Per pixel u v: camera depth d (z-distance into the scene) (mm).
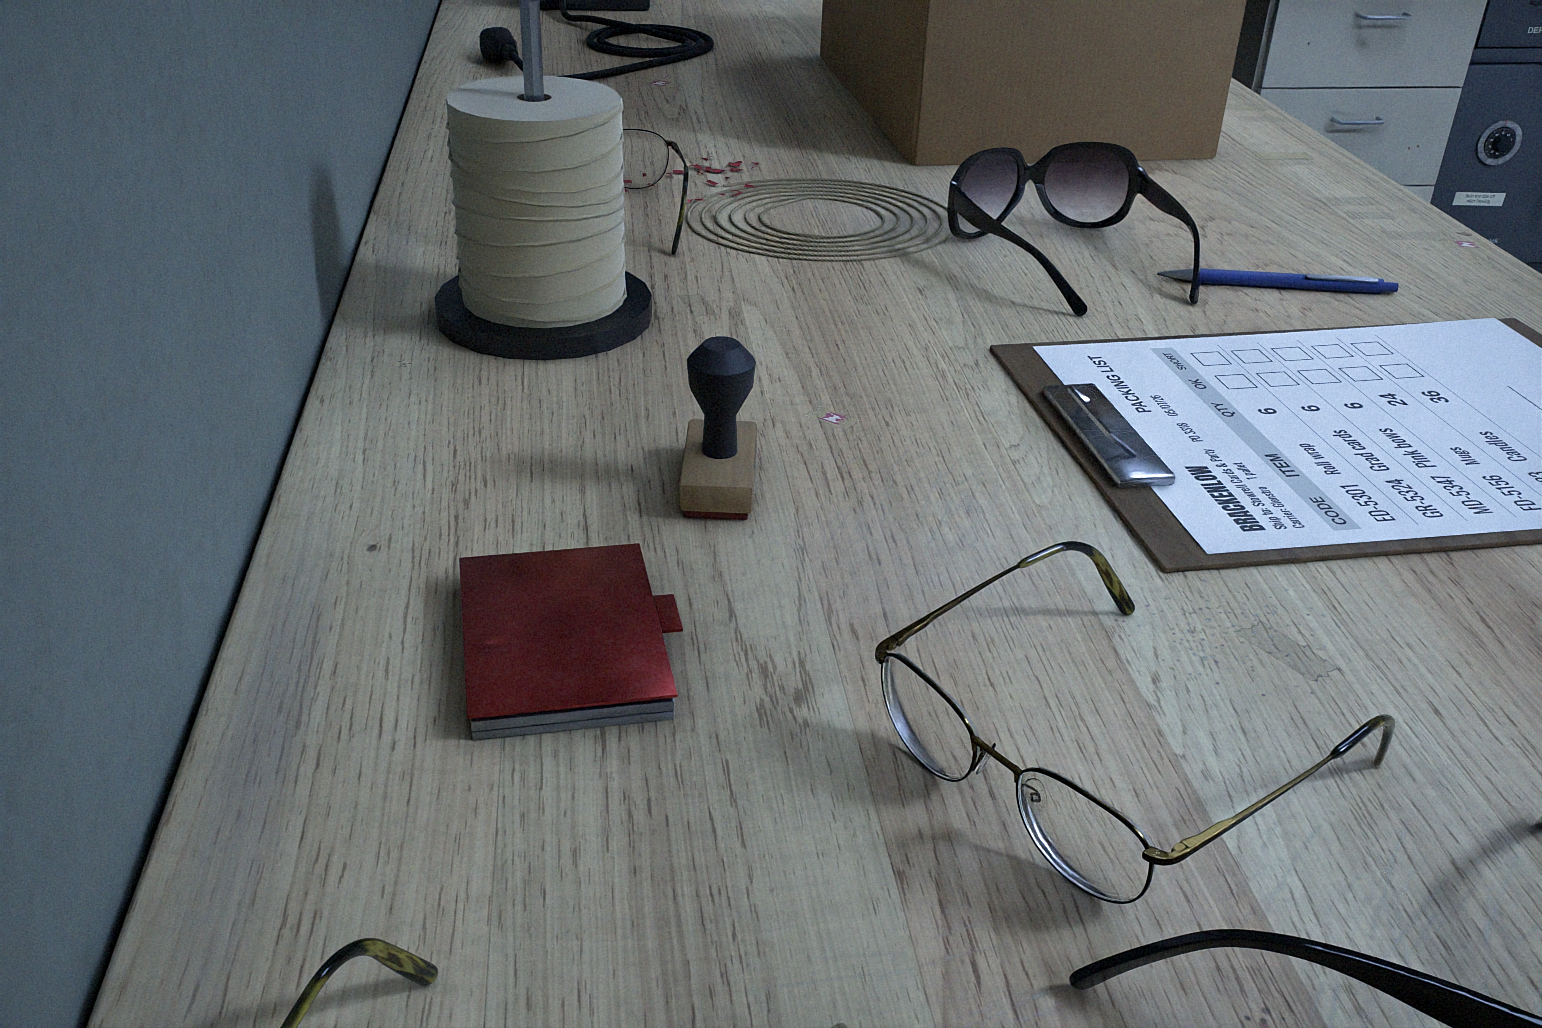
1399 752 512
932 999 410
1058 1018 406
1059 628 571
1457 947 435
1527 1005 417
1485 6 3142
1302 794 491
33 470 381
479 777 484
